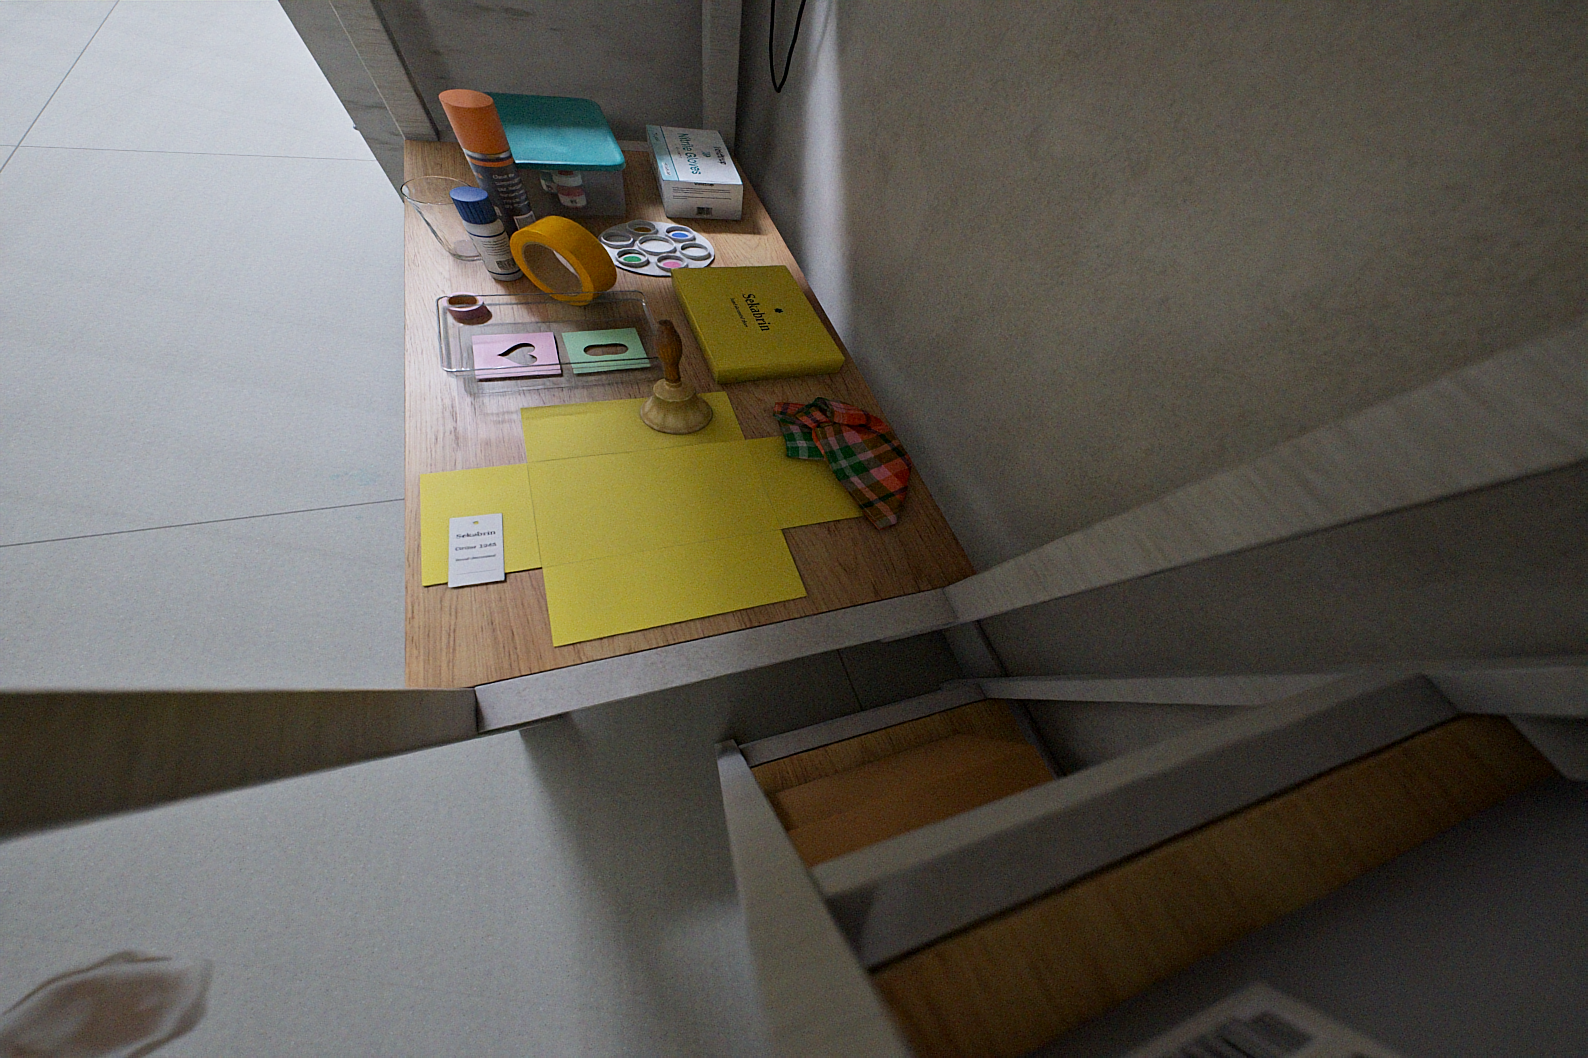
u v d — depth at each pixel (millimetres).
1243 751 195
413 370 554
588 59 831
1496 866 164
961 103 468
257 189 1018
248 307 858
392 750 280
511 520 478
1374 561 277
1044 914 155
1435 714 218
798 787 503
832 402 577
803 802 444
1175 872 167
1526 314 211
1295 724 205
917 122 531
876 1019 95
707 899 540
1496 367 156
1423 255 233
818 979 111
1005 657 632
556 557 466
